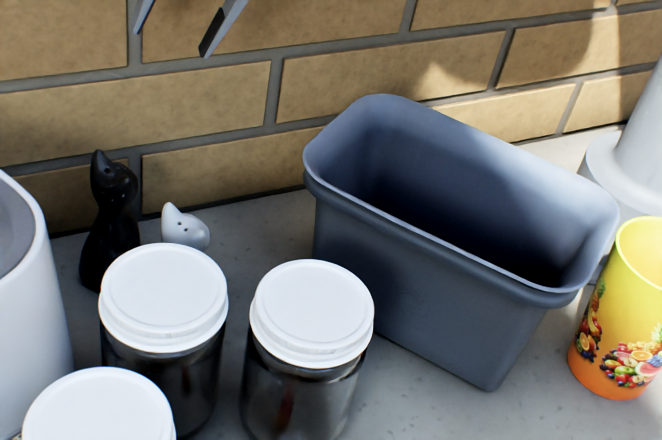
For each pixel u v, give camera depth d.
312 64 0.699
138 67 0.631
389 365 0.652
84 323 0.636
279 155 0.753
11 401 0.472
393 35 0.723
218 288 0.512
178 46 0.632
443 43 0.751
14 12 0.558
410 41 0.736
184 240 0.573
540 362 0.679
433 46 0.748
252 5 0.636
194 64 0.651
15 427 0.486
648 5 0.849
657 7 0.857
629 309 0.600
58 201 0.677
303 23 0.669
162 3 0.601
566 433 0.632
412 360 0.659
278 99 0.711
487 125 0.856
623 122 0.967
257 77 0.684
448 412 0.629
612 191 0.731
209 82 0.666
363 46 0.716
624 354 0.625
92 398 0.444
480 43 0.772
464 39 0.759
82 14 0.580
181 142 0.697
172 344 0.489
